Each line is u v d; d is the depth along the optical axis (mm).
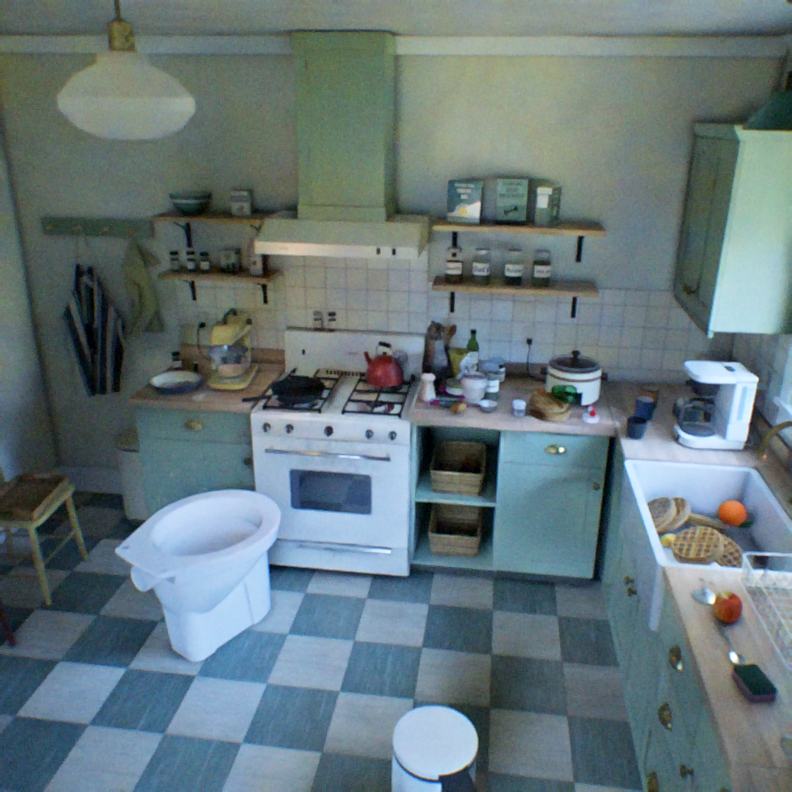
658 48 3252
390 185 3516
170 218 3591
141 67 1463
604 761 2670
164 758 2657
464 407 3372
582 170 3487
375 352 3860
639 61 3295
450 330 3791
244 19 2795
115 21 1456
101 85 1408
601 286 3666
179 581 2835
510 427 3305
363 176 3332
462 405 3360
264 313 3942
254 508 3278
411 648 3216
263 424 3415
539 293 3485
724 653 1904
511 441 3347
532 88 3391
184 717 2837
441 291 3774
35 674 3041
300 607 3470
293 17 2712
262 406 3448
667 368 3762
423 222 3423
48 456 4349
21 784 2548
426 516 4035
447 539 3636
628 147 3426
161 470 3656
